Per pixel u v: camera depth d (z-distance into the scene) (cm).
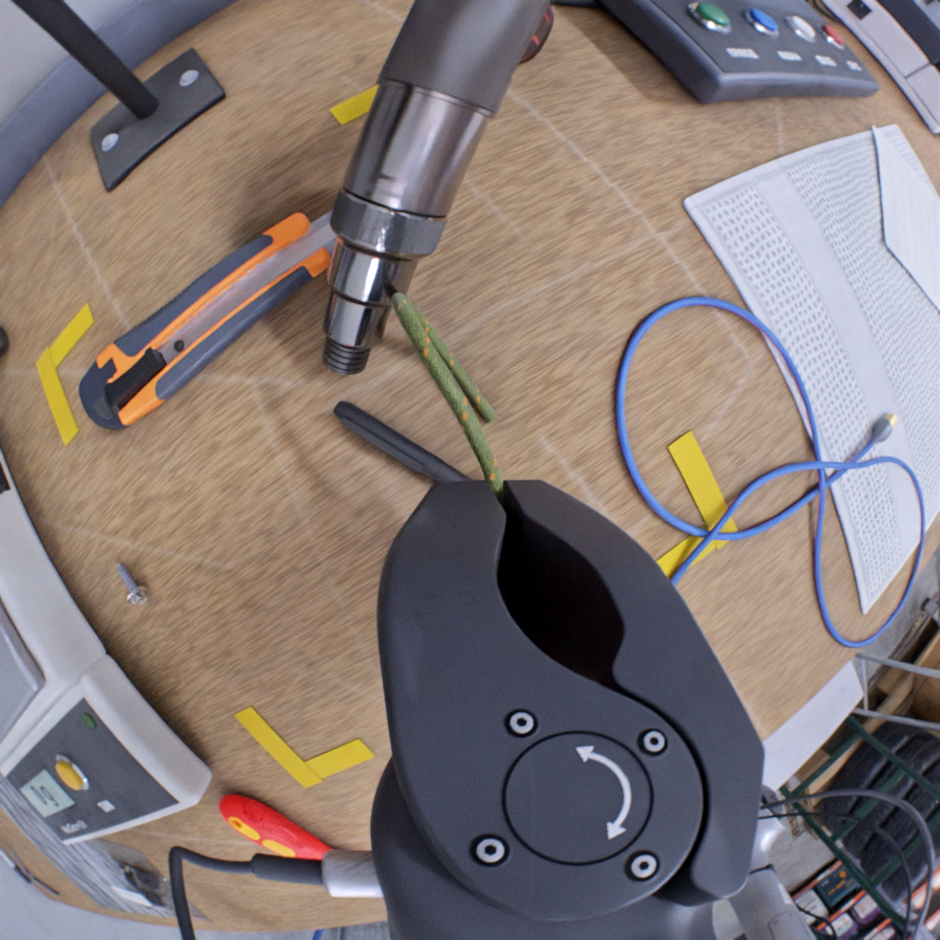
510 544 13.8
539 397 20.3
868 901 86.8
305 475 20.2
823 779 115.8
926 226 19.7
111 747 16.7
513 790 5.7
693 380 20.5
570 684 7.4
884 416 21.0
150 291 18.9
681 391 20.6
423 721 6.6
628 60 18.5
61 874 23.9
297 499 20.3
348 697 21.4
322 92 18.1
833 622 22.6
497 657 7.8
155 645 20.8
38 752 16.7
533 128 18.9
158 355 18.0
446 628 8.3
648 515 21.1
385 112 11.1
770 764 38.8
